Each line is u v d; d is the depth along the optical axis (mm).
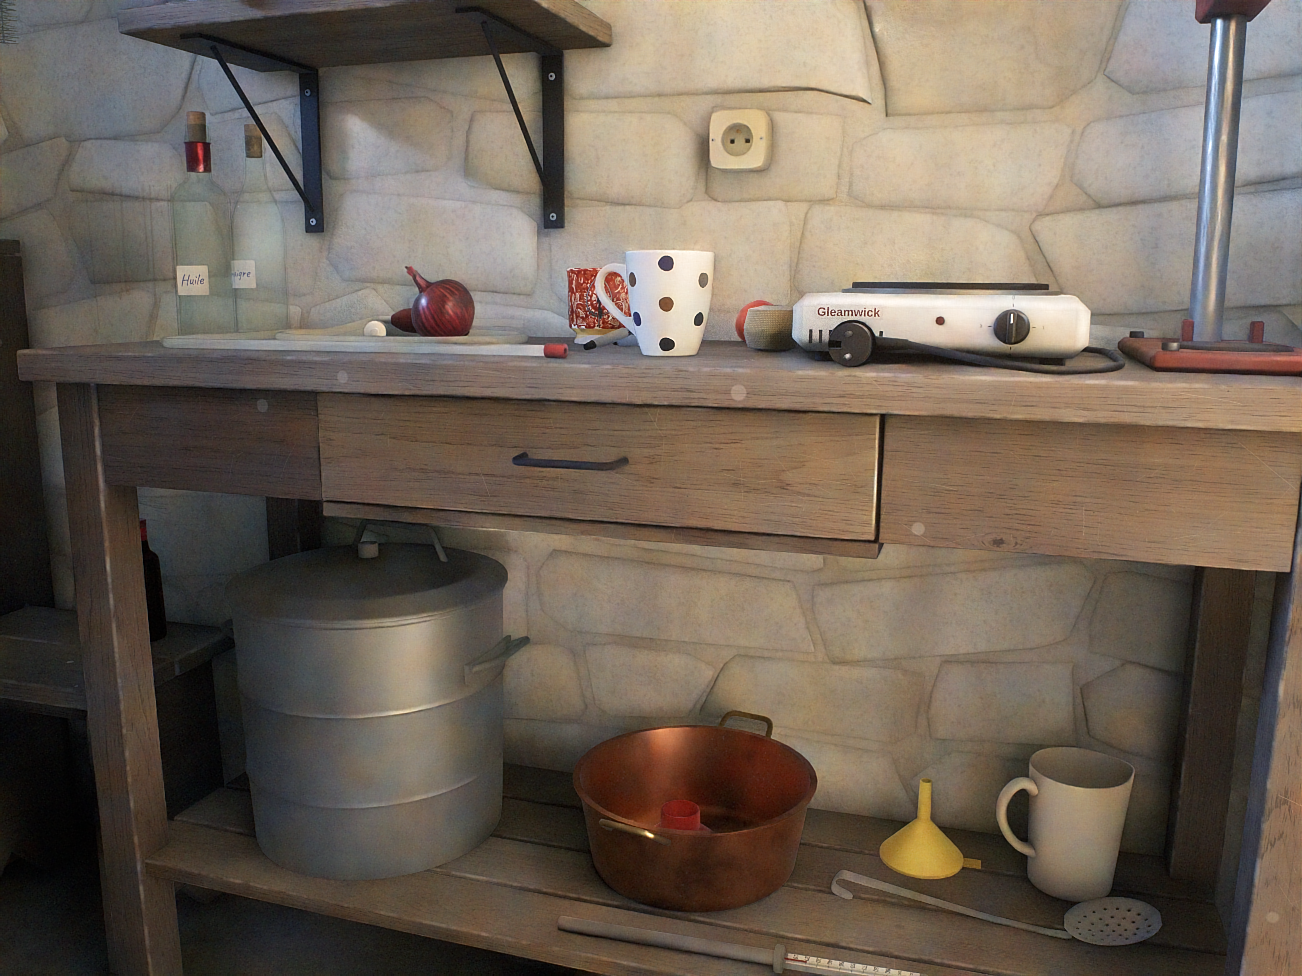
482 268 1447
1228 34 999
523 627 1525
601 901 1200
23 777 1640
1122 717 1292
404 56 1386
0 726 1594
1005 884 1230
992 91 1217
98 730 1240
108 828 1263
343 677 1180
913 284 974
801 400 893
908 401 866
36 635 1558
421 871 1255
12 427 1675
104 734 1238
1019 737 1336
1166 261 1191
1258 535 836
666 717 1487
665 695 1474
